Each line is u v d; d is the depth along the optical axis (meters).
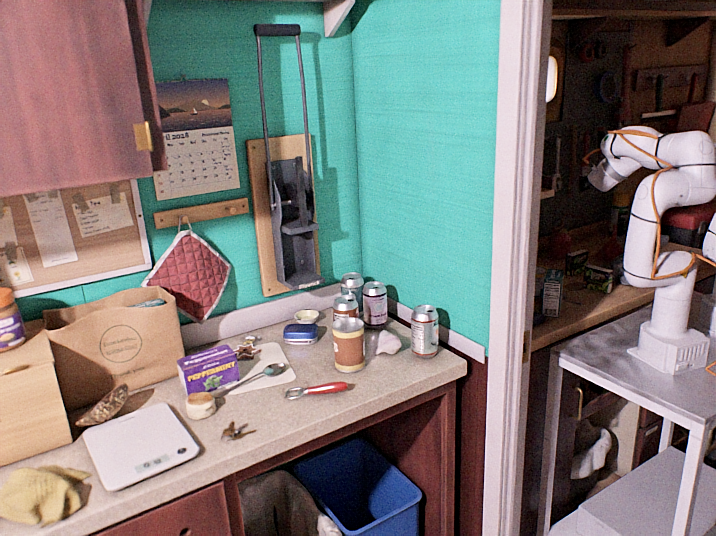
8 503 0.929
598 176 1.546
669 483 1.761
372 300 1.523
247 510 1.629
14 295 1.240
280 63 1.447
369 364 1.380
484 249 1.280
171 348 1.333
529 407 1.592
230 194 1.465
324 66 1.515
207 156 1.400
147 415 1.185
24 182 0.913
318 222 1.630
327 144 1.581
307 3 1.444
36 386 1.067
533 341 1.505
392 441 1.725
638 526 1.607
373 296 1.518
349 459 1.850
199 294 1.421
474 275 1.327
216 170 1.421
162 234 1.396
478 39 1.159
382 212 1.596
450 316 1.438
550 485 1.661
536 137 1.143
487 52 1.146
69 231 1.271
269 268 1.560
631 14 1.882
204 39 1.331
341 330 1.383
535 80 1.083
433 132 1.338
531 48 1.068
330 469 1.816
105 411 1.141
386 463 1.730
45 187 0.931
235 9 1.352
